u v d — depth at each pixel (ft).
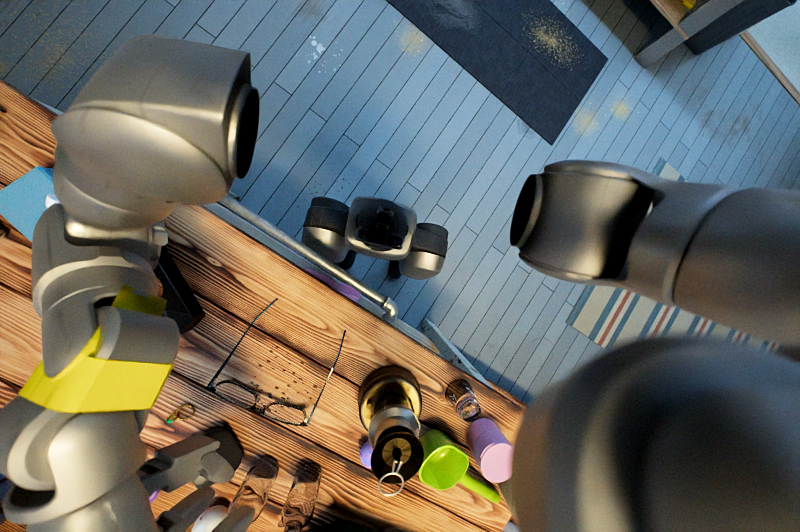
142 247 0.823
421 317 4.297
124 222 0.656
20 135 1.074
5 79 3.239
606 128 4.808
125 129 0.415
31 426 0.469
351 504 1.373
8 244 1.080
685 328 5.279
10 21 3.229
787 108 5.597
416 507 1.438
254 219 1.400
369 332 1.358
